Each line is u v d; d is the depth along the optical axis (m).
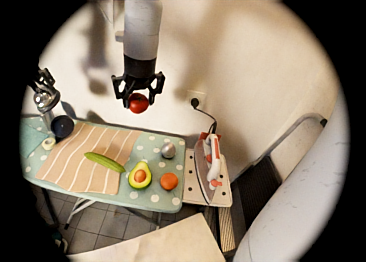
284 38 0.450
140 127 0.768
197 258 0.474
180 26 0.457
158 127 0.761
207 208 1.167
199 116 0.699
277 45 0.469
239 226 0.933
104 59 0.539
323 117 0.466
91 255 0.416
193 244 0.507
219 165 0.502
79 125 0.674
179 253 0.478
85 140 0.619
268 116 0.674
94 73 0.578
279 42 0.461
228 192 0.587
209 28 0.456
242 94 0.610
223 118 0.699
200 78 0.576
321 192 0.071
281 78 0.548
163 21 0.449
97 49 0.513
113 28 0.460
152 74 0.338
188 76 0.574
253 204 0.699
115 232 1.097
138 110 0.419
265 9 0.398
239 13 0.417
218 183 0.502
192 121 0.722
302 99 0.591
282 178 0.646
